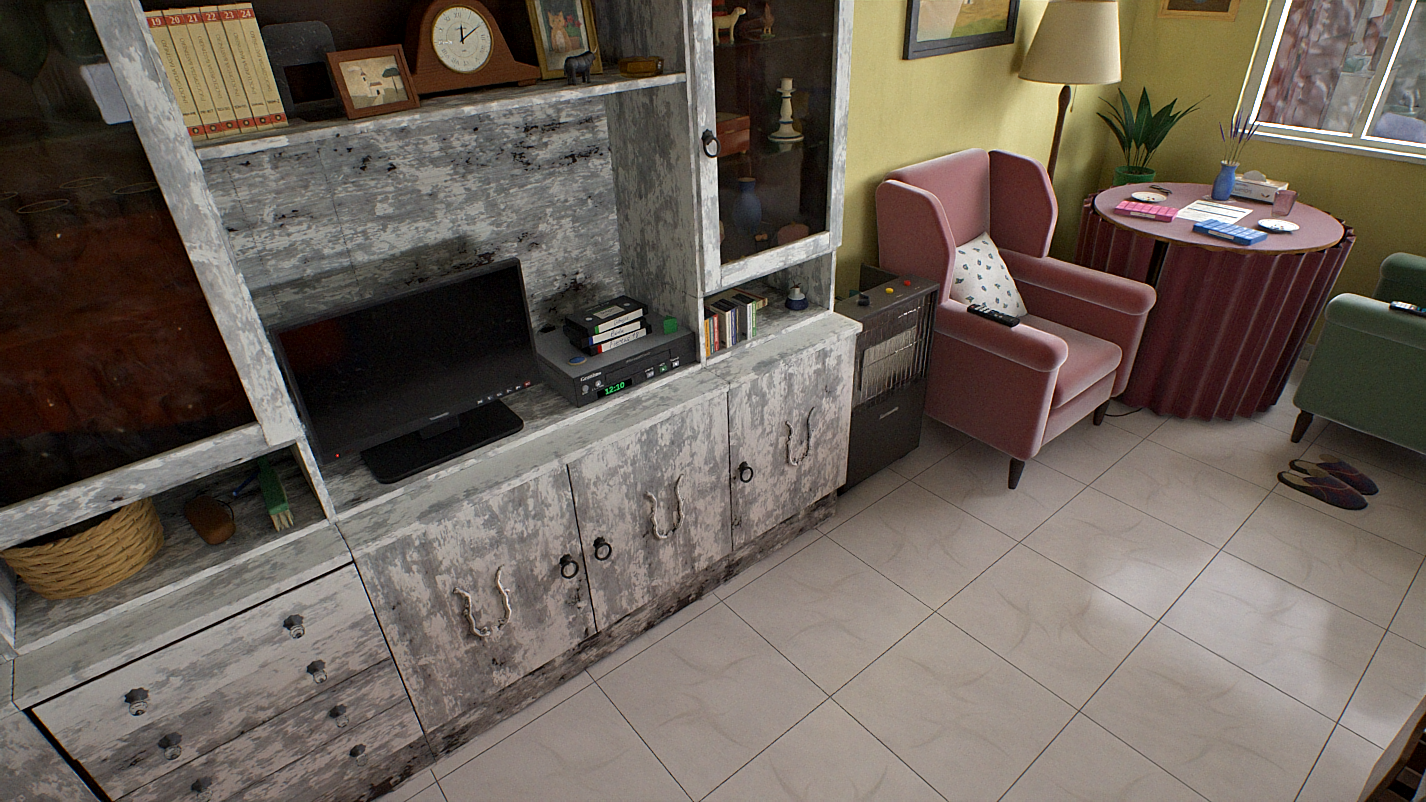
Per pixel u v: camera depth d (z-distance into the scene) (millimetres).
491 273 1570
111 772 1268
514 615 1741
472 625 1662
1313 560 2269
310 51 1255
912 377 2604
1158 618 2103
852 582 2275
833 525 2504
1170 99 3409
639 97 1734
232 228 1451
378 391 1512
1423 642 1982
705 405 1876
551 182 1851
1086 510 2518
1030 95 3095
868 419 2479
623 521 1852
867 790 1706
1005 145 3121
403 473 1546
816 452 2279
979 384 2521
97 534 1252
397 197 1630
